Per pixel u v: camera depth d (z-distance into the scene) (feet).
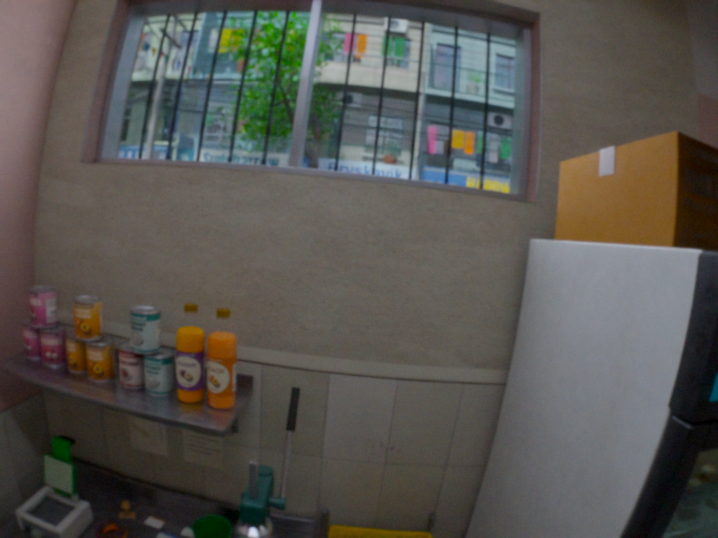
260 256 3.251
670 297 1.411
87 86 3.137
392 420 3.350
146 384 2.799
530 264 3.056
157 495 3.287
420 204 3.230
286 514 3.349
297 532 3.310
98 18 3.087
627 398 1.592
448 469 3.388
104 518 2.900
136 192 3.210
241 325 3.288
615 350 1.775
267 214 3.230
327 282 3.267
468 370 3.321
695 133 3.186
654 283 1.536
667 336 1.393
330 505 3.410
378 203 3.228
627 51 3.134
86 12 3.079
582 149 3.201
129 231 3.232
